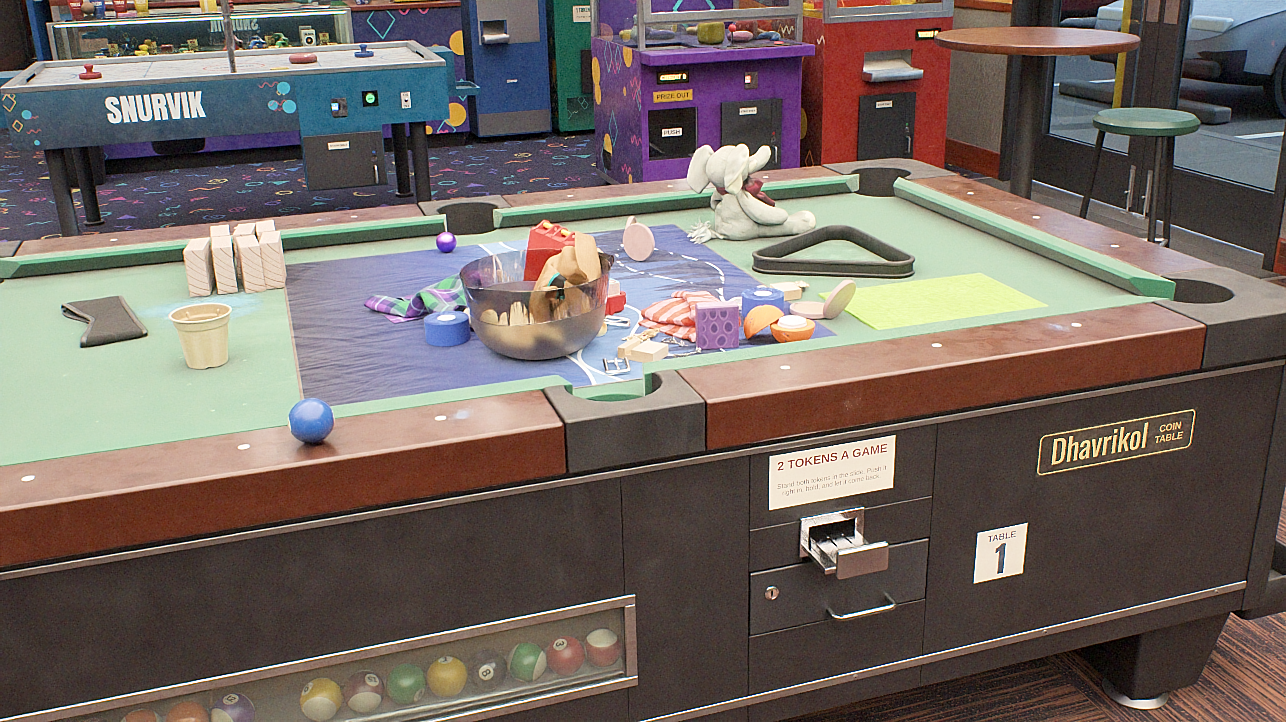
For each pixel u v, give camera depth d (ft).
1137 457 6.248
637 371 5.975
